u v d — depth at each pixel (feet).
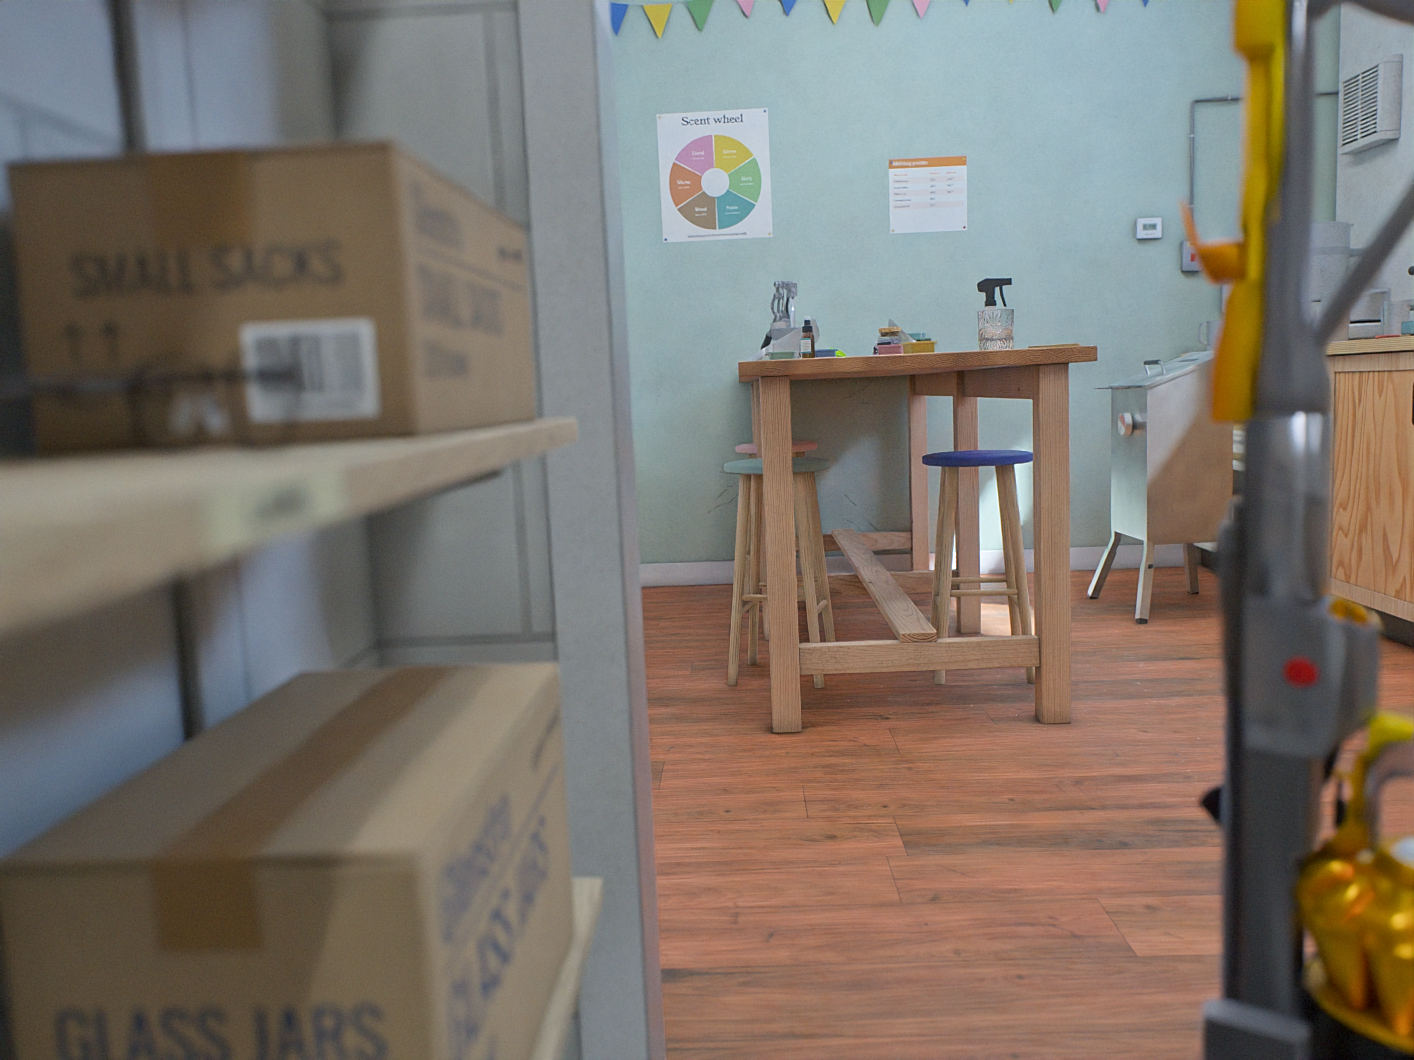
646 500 16.222
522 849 2.339
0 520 0.695
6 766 1.867
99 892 1.697
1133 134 15.401
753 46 15.414
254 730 2.343
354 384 1.786
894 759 8.403
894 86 15.421
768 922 5.932
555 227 3.555
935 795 7.639
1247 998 2.330
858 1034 4.875
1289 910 2.261
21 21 1.986
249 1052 1.716
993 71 15.357
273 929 1.694
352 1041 1.709
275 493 1.092
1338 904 2.132
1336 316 2.136
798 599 10.474
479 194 3.572
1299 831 2.233
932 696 10.031
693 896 6.275
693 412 16.047
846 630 12.870
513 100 3.534
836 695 10.201
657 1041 4.180
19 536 0.706
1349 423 11.553
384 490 1.428
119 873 1.692
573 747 3.760
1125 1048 4.689
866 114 15.477
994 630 12.537
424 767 2.058
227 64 2.799
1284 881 2.260
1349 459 11.580
